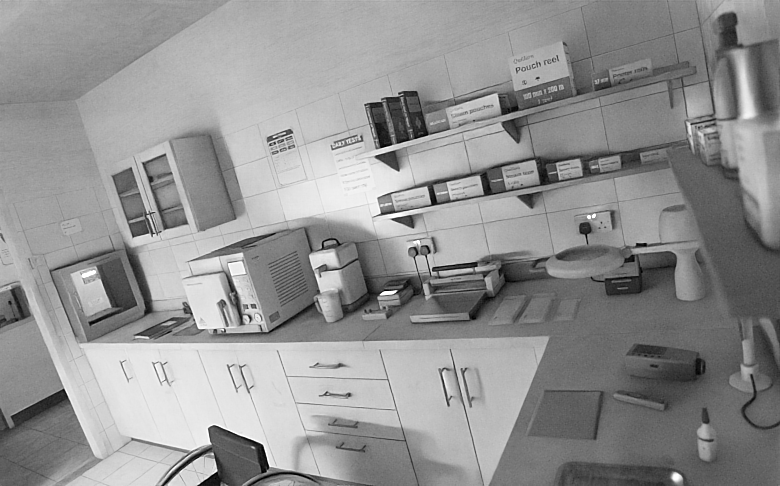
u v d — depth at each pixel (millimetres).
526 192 1847
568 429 1070
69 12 2116
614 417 1067
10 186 3063
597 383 1222
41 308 3134
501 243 2211
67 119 3451
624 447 962
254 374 2421
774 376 1030
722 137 668
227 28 2616
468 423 1860
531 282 2136
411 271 2495
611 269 1064
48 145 3312
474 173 2176
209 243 3211
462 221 2273
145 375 2991
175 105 2993
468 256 2311
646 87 1747
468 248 2299
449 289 2223
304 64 2442
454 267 2129
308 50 2407
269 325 2388
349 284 2391
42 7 1985
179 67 2881
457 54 2055
